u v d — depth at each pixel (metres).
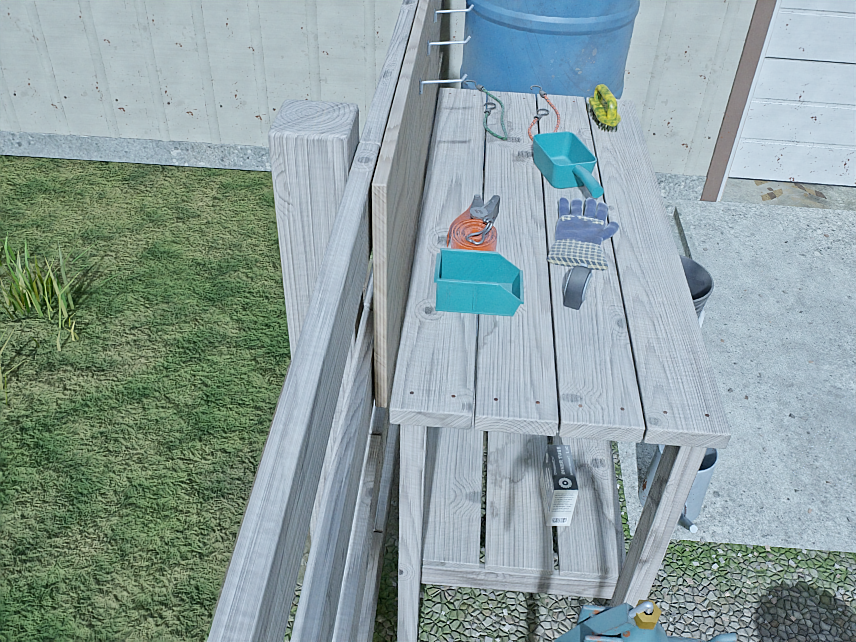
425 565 1.715
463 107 2.175
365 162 1.090
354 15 3.063
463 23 3.051
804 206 3.457
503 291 1.448
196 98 3.338
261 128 3.403
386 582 1.976
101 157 3.548
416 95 1.442
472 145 2.005
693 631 1.897
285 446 0.694
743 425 2.430
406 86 1.264
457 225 1.645
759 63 3.051
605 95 2.076
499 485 1.864
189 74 3.270
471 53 2.583
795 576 2.023
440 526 1.770
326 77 3.235
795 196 3.521
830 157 3.510
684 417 1.300
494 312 1.481
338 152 1.057
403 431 1.333
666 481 1.376
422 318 1.472
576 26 2.351
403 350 1.403
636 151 2.013
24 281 2.664
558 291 1.549
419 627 1.886
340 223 0.970
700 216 3.359
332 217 1.124
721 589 1.987
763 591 1.985
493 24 2.437
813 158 3.520
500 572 1.708
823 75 3.276
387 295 1.155
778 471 2.293
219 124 3.408
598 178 1.898
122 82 3.315
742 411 2.476
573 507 1.738
